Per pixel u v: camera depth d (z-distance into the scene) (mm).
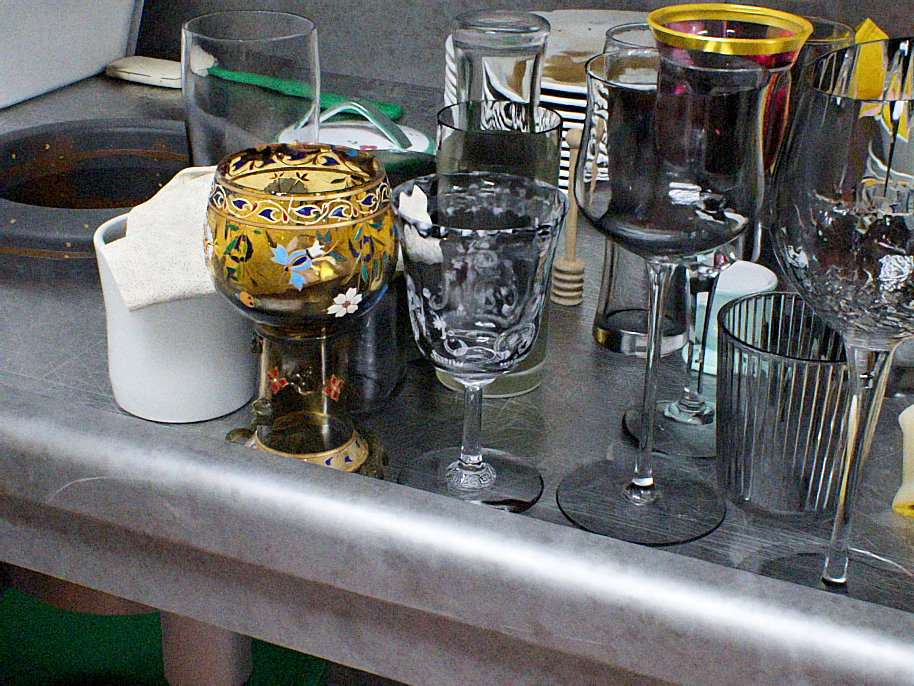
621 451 780
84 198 1183
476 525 625
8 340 884
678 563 602
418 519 630
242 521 658
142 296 741
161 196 809
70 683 1398
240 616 696
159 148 1173
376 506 638
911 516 724
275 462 668
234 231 670
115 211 990
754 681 579
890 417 822
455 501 642
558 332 914
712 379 860
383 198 685
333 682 1780
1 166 1118
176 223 766
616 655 602
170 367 779
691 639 584
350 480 656
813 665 566
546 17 1268
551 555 608
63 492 697
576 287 946
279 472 660
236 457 672
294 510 647
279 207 661
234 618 698
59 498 700
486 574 614
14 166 1131
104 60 1417
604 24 1264
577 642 607
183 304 765
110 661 1415
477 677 651
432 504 639
